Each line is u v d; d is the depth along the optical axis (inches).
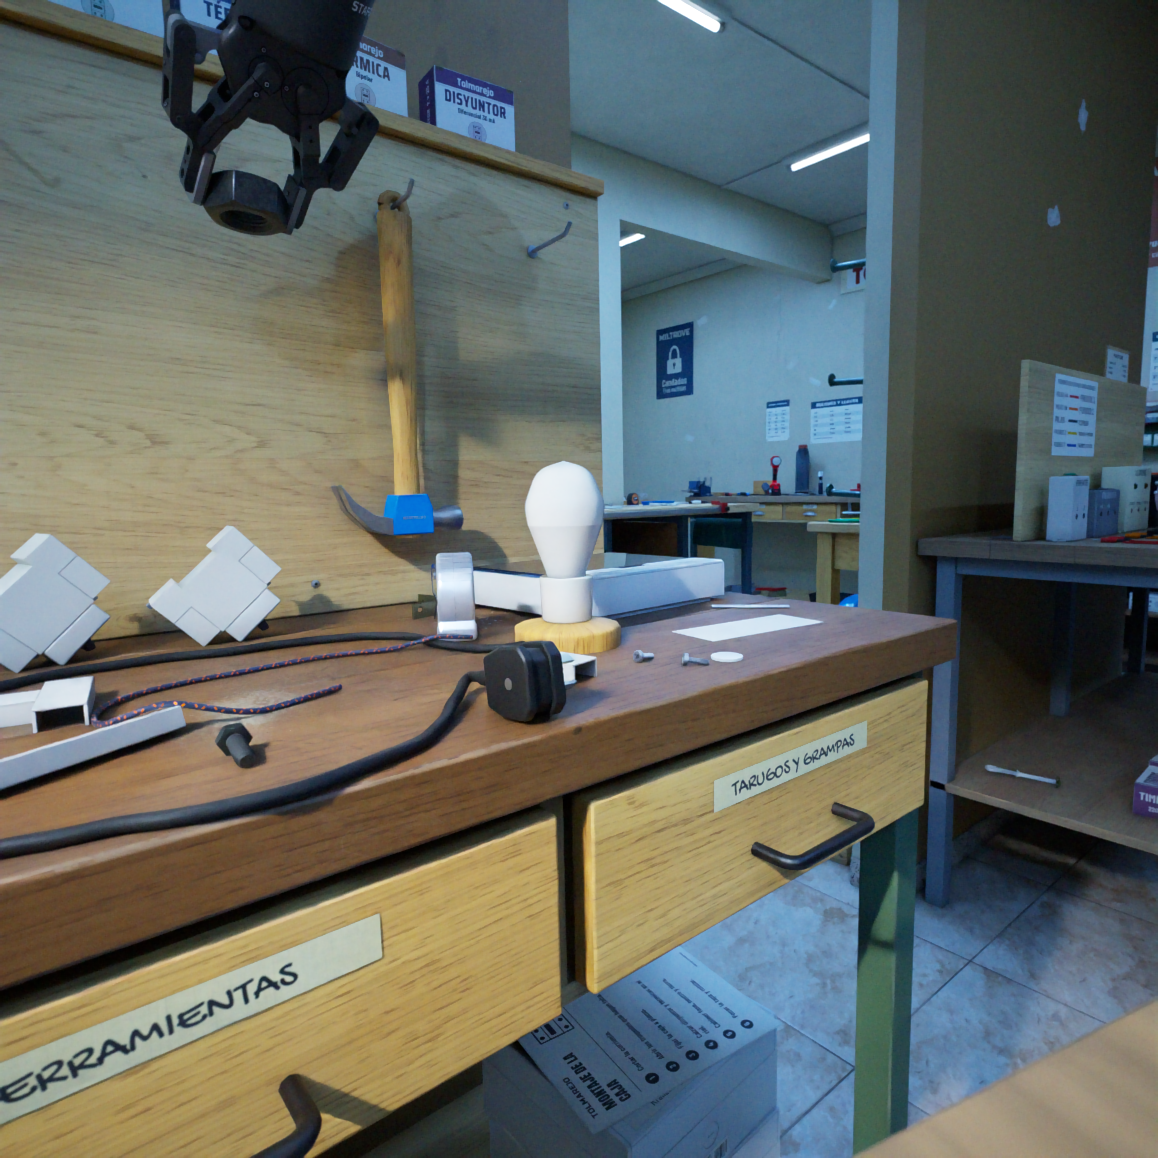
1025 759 71.08
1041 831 81.58
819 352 210.22
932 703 66.13
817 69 125.42
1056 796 62.65
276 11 17.51
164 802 11.08
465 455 31.52
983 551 60.46
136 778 12.05
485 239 31.32
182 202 24.19
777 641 21.58
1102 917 65.38
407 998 12.66
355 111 20.83
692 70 125.66
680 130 146.73
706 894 17.55
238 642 23.05
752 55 121.63
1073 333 84.19
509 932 13.93
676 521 143.95
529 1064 25.44
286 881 11.02
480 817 13.13
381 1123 35.91
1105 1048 4.30
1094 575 55.77
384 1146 34.92
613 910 15.63
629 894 15.90
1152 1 92.16
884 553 66.03
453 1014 13.28
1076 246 82.76
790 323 216.65
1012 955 60.40
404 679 18.07
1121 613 103.46
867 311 65.23
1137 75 90.83
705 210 171.92
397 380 27.76
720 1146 25.43
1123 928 63.72
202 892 10.29
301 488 27.30
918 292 61.83
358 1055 12.16
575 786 14.48
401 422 27.99
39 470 22.36
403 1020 12.64
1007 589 78.09
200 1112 10.65
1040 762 70.25
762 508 198.39
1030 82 72.16
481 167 30.94
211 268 24.87
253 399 26.02
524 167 31.71
